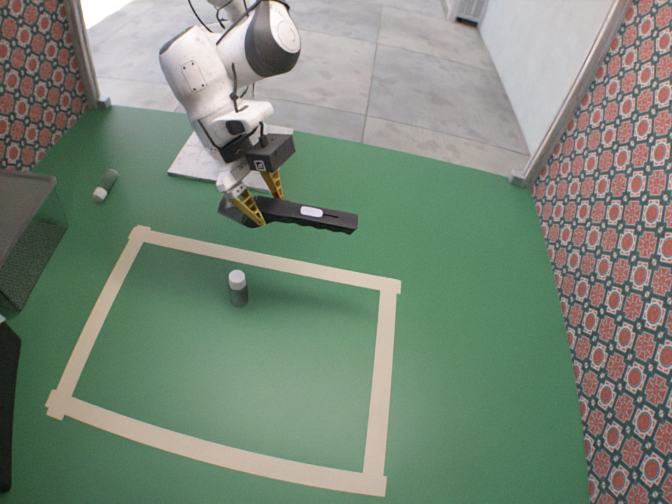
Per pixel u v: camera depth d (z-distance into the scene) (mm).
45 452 570
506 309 928
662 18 636
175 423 661
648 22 686
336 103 2752
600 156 876
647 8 685
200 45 521
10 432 567
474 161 2542
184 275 867
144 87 2627
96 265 845
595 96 915
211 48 540
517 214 1163
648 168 692
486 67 3686
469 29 4456
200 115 557
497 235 1089
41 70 939
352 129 2564
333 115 2643
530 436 725
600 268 819
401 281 941
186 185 1047
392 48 3588
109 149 1105
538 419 751
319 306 868
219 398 706
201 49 522
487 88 3346
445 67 3488
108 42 3092
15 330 705
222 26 831
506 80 3374
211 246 929
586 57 908
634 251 709
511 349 857
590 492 644
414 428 718
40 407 620
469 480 659
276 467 640
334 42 3488
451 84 3259
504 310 925
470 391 780
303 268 927
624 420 623
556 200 1075
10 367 627
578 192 962
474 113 2980
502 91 3368
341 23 3864
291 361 777
